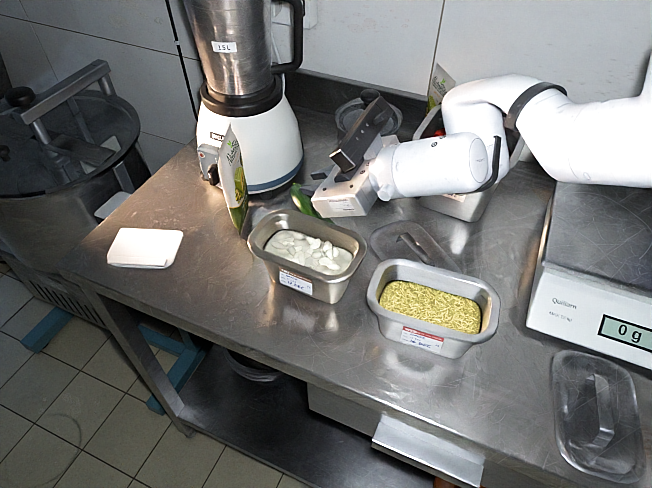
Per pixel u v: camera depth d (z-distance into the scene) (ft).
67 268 2.552
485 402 2.037
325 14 3.121
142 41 3.973
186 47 3.817
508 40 2.759
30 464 4.515
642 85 2.631
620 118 1.353
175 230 2.746
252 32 2.305
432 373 2.129
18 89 3.351
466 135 1.787
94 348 5.368
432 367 2.150
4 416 4.833
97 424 4.776
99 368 5.198
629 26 2.463
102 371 5.174
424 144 1.885
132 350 3.241
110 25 3.997
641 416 1.994
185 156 3.228
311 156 3.227
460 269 2.544
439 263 2.559
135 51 4.090
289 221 2.405
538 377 2.116
